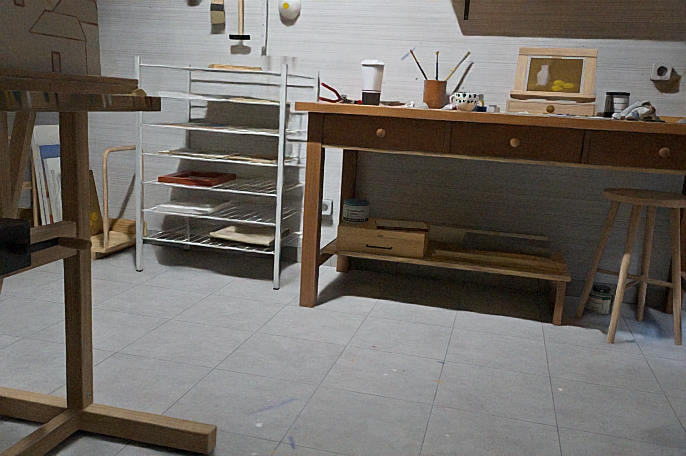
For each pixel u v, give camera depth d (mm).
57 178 3090
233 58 3130
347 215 2707
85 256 1477
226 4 3089
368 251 2640
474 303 2737
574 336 2411
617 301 2339
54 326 2205
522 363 2124
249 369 1950
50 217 3099
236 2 3076
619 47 2708
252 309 2492
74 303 1484
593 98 2476
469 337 2331
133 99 1296
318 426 1638
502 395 1879
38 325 2207
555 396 1895
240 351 2081
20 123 1443
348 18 2959
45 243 1217
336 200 3131
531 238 2814
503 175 2916
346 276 3034
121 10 3228
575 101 2786
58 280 2716
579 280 2912
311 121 2410
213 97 2741
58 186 3093
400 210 3062
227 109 3185
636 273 2853
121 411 1537
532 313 2651
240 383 1853
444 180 2985
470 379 1974
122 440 1524
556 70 2568
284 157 2924
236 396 1773
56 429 1454
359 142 2385
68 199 1438
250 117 3163
